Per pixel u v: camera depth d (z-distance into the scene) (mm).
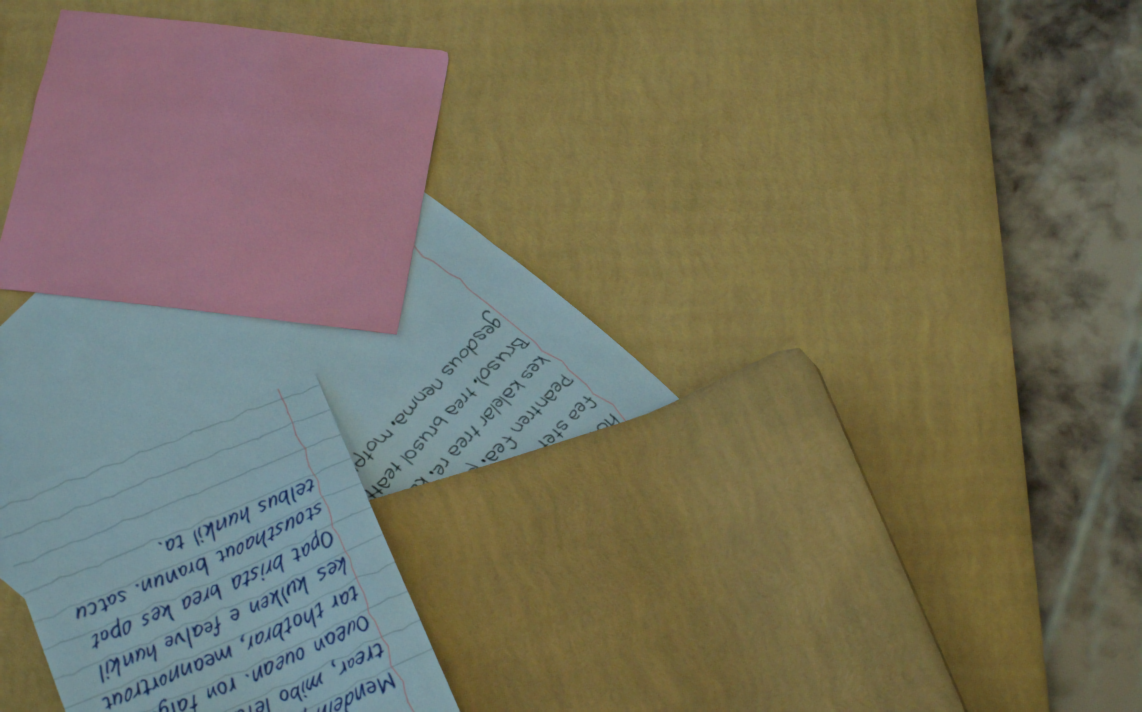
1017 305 566
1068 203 576
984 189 574
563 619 527
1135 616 535
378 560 528
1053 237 573
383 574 527
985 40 595
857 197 573
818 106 583
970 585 534
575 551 533
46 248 568
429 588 529
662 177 575
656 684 521
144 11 594
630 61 588
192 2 595
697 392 544
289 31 591
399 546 532
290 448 545
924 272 565
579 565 532
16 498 542
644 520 536
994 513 541
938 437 548
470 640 524
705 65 587
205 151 576
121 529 538
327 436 545
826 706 515
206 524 538
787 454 533
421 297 561
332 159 575
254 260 565
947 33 591
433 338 557
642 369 555
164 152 577
